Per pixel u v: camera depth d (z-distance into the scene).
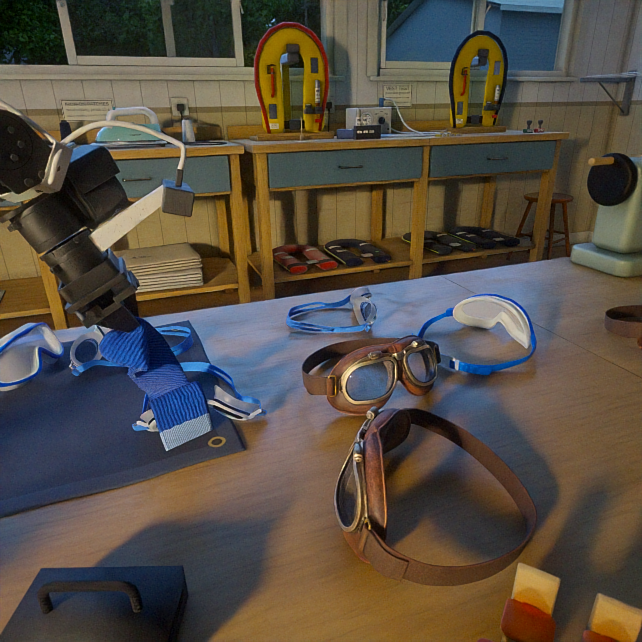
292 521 0.496
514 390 0.720
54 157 0.474
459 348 0.851
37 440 0.627
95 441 0.622
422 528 0.485
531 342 0.806
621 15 3.304
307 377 0.672
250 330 0.938
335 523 0.493
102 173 0.523
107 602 0.378
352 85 2.848
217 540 0.476
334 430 0.637
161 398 0.612
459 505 0.512
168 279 2.361
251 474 0.562
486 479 0.548
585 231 3.906
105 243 0.533
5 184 0.452
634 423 0.640
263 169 2.265
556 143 2.786
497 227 3.591
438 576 0.400
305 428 0.643
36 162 0.468
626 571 0.436
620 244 1.200
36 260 2.605
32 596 0.384
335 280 3.157
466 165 2.613
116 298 0.517
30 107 2.353
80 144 2.466
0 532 0.490
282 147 2.229
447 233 3.359
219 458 0.590
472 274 1.233
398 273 3.270
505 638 0.354
